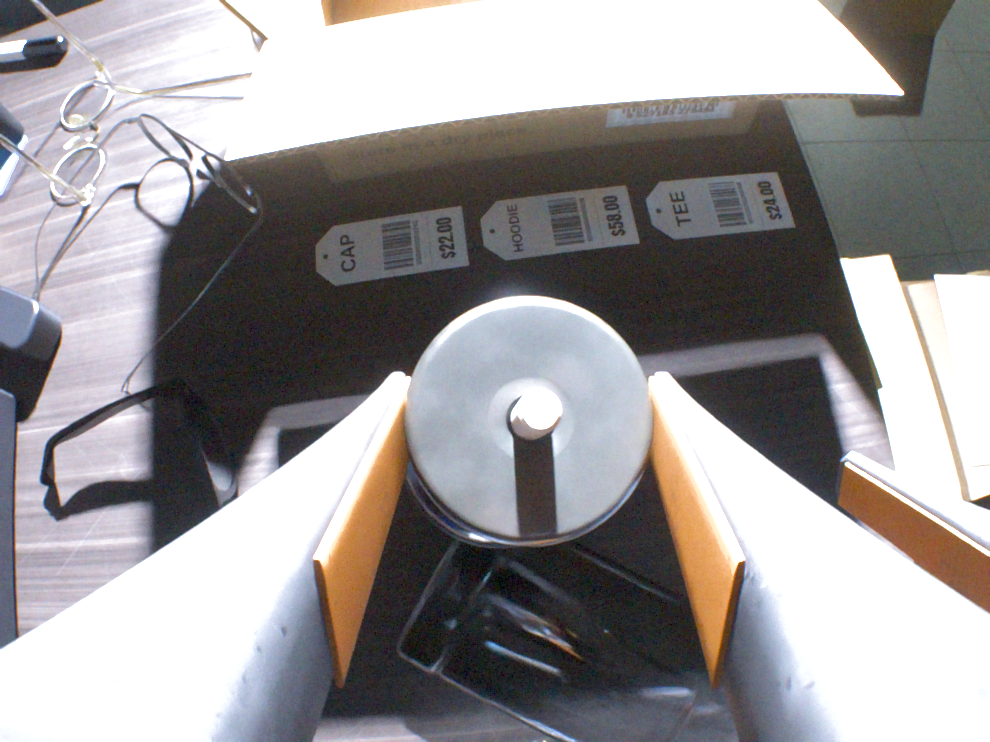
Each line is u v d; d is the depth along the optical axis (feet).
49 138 1.543
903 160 4.686
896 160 4.688
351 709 1.117
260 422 1.278
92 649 0.211
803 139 4.772
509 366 0.469
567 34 0.910
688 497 0.369
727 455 0.362
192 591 0.250
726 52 0.856
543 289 1.320
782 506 0.306
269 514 0.311
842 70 0.822
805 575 0.252
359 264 1.358
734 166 1.378
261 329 1.334
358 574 0.346
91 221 1.447
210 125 1.498
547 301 0.477
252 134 0.831
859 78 0.810
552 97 0.810
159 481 1.256
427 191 1.400
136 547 1.221
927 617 0.216
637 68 0.840
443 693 1.118
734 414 1.227
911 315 2.923
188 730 0.185
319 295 1.347
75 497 1.256
